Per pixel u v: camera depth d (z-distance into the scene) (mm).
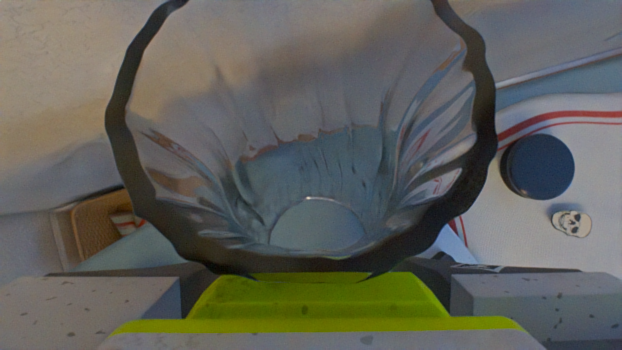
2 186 637
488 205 316
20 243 983
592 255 313
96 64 304
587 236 314
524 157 294
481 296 68
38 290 70
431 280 91
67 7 222
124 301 66
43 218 1091
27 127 398
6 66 266
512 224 315
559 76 322
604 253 313
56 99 349
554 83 321
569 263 313
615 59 323
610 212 315
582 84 320
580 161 317
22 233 999
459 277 77
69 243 1156
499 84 1134
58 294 69
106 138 531
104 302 66
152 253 317
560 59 1031
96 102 386
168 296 72
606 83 320
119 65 318
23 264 973
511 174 294
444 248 302
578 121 318
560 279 75
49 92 330
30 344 52
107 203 1102
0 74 275
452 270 87
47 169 611
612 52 1134
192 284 86
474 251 314
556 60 1029
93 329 56
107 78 337
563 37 737
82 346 52
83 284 74
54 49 263
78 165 647
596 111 318
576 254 313
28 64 273
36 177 645
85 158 612
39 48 256
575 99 319
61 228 1139
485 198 316
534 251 314
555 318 68
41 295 68
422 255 302
